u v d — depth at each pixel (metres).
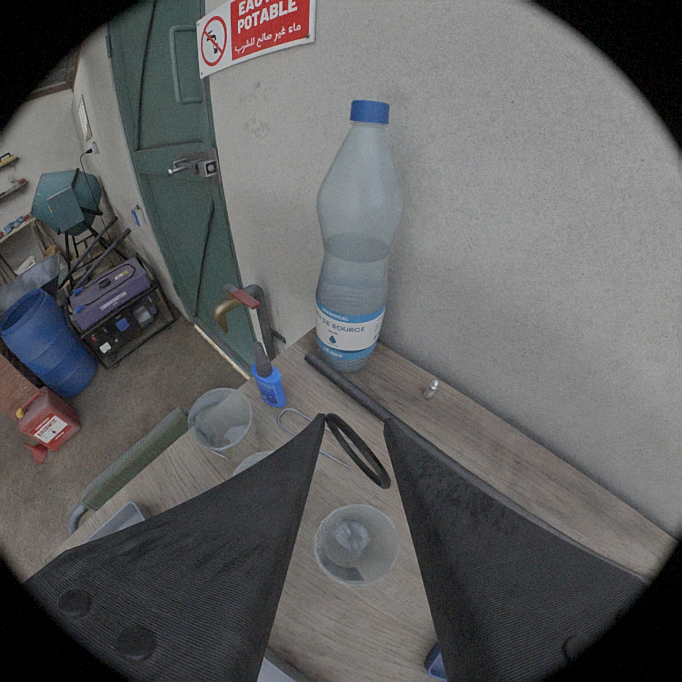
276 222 0.425
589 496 0.228
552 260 0.190
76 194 1.320
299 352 0.385
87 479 0.837
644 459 0.182
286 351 0.385
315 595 0.183
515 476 0.263
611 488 0.239
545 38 0.072
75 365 1.065
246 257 0.567
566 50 0.069
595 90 0.077
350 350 0.324
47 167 1.499
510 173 0.171
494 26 0.088
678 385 0.127
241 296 0.458
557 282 0.197
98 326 1.092
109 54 0.371
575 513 0.217
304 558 0.208
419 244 0.284
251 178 0.393
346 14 0.137
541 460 0.274
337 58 0.182
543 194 0.162
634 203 0.106
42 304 0.821
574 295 0.190
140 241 1.413
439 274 0.290
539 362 0.256
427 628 0.155
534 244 0.195
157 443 0.315
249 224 0.481
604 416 0.215
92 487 0.246
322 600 0.179
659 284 0.117
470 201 0.214
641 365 0.159
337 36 0.161
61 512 0.687
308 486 0.065
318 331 0.334
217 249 0.749
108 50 0.355
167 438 0.327
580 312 0.193
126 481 0.282
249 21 0.176
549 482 0.252
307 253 0.423
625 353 0.170
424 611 0.169
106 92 0.552
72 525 0.207
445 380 0.385
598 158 0.110
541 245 0.190
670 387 0.136
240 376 1.326
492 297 0.259
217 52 0.234
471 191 0.207
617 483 0.228
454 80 0.144
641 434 0.179
